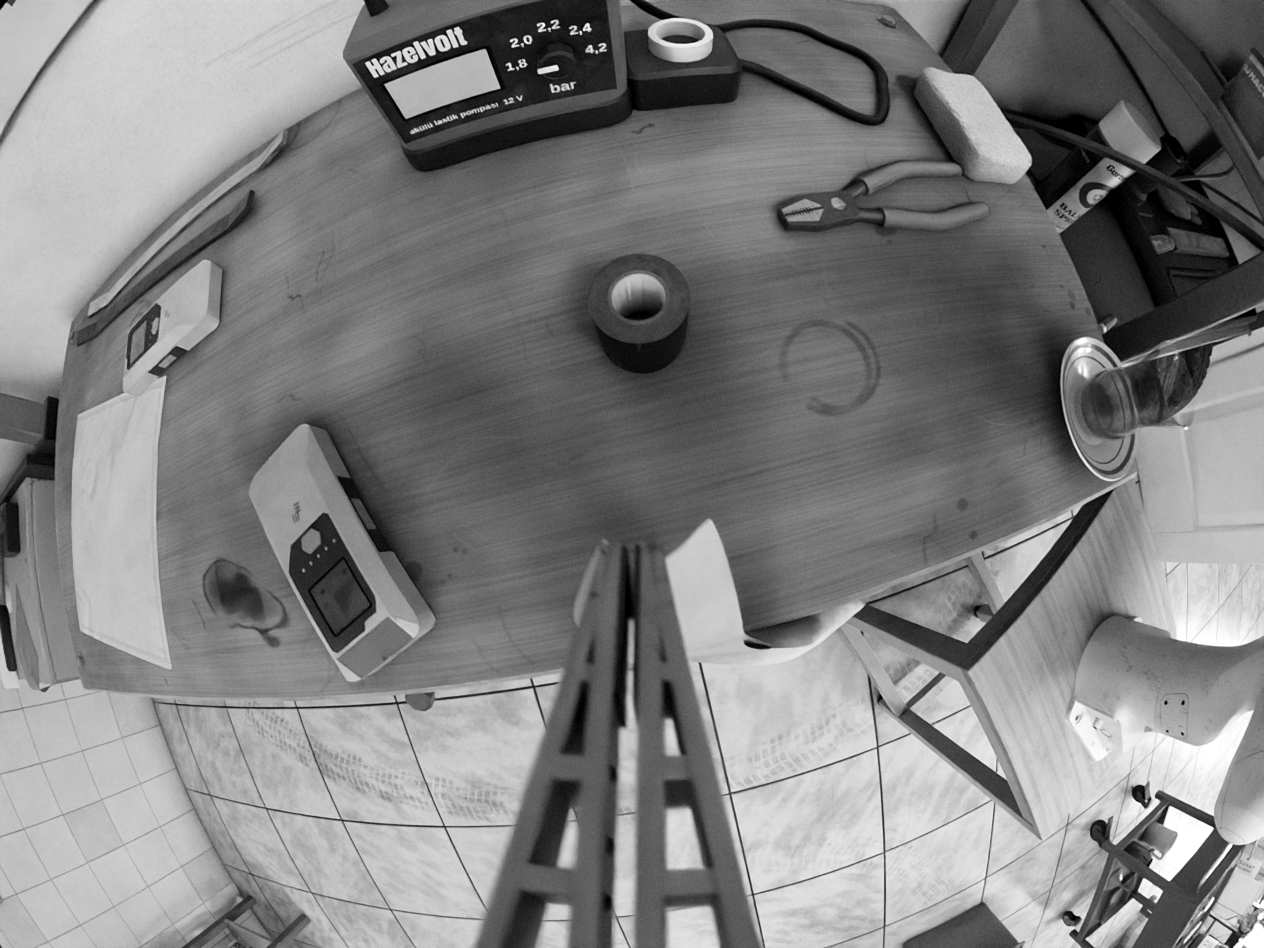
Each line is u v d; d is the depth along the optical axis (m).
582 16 0.188
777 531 0.263
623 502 0.269
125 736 0.915
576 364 0.277
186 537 0.285
